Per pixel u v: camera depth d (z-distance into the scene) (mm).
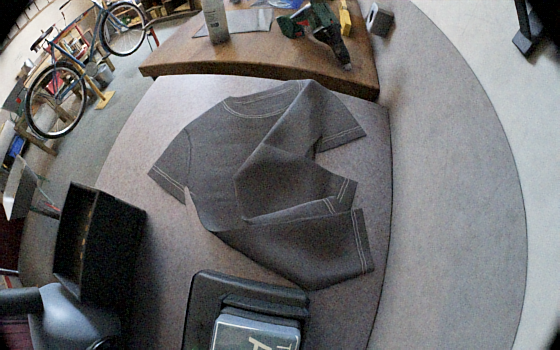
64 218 148
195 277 189
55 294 101
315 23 334
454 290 103
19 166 743
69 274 144
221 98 325
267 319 142
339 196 263
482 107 96
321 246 229
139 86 1613
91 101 1619
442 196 154
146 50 1930
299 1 586
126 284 199
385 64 345
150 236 241
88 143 1374
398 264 206
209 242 242
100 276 153
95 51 2346
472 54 93
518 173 62
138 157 285
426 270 150
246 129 298
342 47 348
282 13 518
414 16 189
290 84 336
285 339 116
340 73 385
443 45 137
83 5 1248
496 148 84
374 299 217
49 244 990
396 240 228
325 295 221
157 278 222
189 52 423
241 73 432
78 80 889
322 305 217
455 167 138
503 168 76
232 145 288
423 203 186
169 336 194
